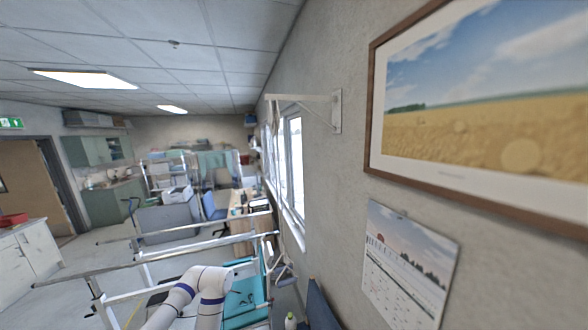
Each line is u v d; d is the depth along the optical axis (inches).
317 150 39.44
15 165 114.84
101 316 55.72
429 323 16.61
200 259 103.33
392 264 20.62
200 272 36.07
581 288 8.44
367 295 26.26
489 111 10.87
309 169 45.93
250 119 165.76
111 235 132.13
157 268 96.91
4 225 80.43
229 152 144.43
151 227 115.88
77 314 71.62
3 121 94.13
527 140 9.47
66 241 125.77
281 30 46.84
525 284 10.35
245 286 61.25
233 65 69.48
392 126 18.44
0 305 73.45
